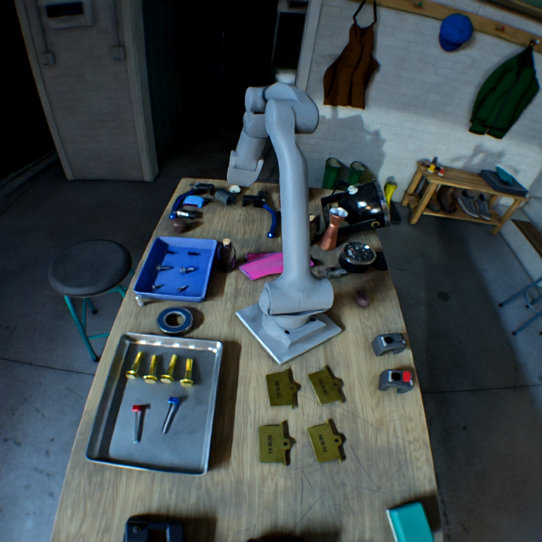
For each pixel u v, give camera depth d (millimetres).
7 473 887
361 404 536
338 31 1450
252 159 790
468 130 1886
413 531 351
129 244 1863
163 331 592
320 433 486
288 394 533
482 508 949
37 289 1546
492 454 1122
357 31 1403
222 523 373
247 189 999
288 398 528
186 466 430
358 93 1710
